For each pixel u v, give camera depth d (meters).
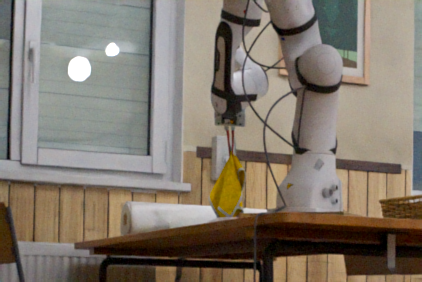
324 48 2.759
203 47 4.559
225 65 3.088
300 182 2.758
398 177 5.000
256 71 3.192
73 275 4.194
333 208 2.824
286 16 2.812
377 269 3.708
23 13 4.300
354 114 4.895
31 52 4.283
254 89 3.180
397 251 2.917
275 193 4.710
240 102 3.152
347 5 4.866
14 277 4.089
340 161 4.853
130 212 3.594
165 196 4.477
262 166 4.683
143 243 3.624
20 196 4.198
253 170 4.663
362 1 4.903
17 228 4.192
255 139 4.667
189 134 4.527
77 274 4.206
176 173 4.559
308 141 2.818
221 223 2.867
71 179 4.263
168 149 4.553
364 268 3.788
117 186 4.355
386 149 4.971
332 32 4.829
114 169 4.452
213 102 3.163
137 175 4.521
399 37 5.009
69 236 4.288
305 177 2.772
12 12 4.308
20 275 3.372
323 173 2.803
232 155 3.452
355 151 4.896
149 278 4.338
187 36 4.526
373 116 4.941
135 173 4.517
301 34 2.841
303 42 2.871
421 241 2.933
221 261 4.202
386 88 4.974
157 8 4.541
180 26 4.560
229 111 3.150
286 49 2.869
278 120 4.719
